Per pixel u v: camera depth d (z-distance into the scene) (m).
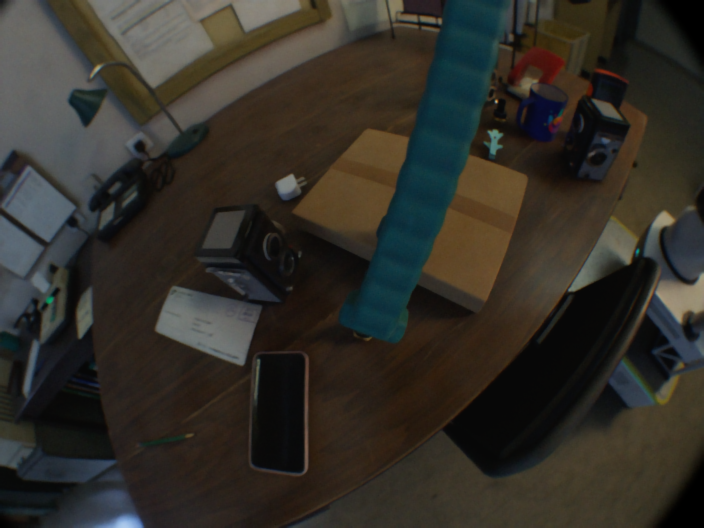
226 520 0.253
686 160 0.896
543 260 0.323
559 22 1.272
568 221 0.336
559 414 0.204
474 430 0.301
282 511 0.252
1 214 0.505
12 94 0.349
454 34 0.096
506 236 0.309
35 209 0.609
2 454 0.448
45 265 0.647
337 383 0.327
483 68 0.101
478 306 0.298
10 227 0.555
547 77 0.410
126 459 0.325
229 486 0.281
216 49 0.713
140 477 0.304
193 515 0.261
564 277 0.301
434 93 0.116
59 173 0.632
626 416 0.582
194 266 0.495
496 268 0.294
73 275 0.719
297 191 0.496
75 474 0.834
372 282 0.177
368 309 0.187
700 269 0.279
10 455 0.489
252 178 0.578
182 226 0.570
